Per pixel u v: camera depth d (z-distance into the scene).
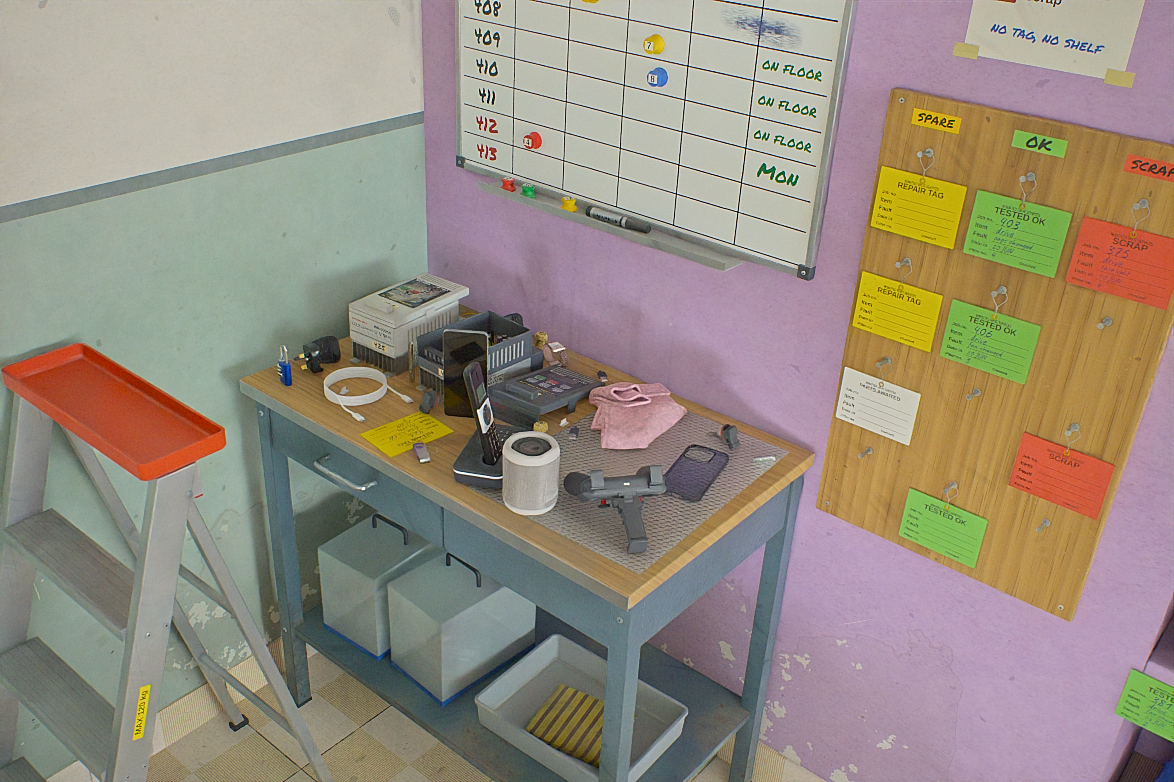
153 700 1.629
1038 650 1.742
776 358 1.872
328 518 2.415
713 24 1.710
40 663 1.821
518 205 2.141
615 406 1.915
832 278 1.747
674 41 1.766
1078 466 1.566
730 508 1.715
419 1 2.115
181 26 1.758
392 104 2.151
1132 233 1.411
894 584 1.877
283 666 2.458
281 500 2.127
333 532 2.443
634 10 1.795
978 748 1.884
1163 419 1.493
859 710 2.028
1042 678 1.755
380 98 2.122
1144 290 1.425
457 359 1.866
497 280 2.255
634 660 1.622
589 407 1.972
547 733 2.041
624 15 1.811
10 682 1.780
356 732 2.326
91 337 1.823
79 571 1.676
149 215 1.828
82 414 1.627
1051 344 1.536
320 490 2.365
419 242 2.339
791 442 1.913
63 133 1.670
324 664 2.499
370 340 2.040
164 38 1.742
